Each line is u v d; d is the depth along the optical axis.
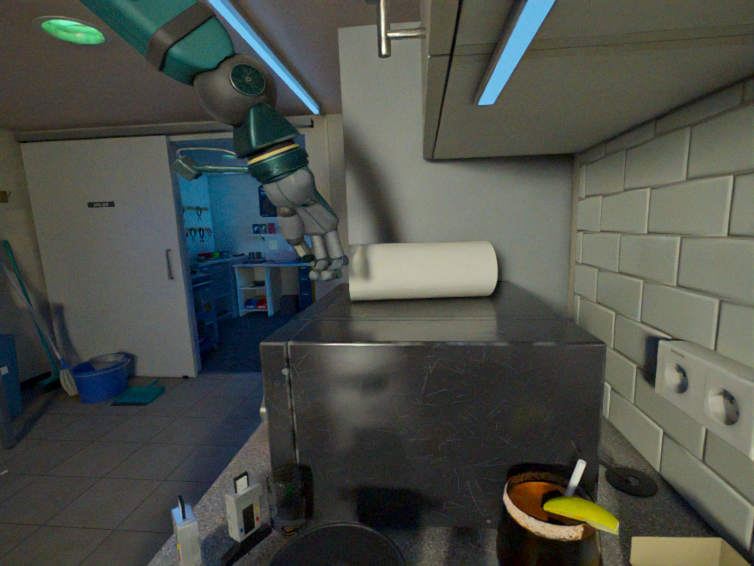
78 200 2.914
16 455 2.060
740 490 0.410
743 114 0.397
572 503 0.341
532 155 0.845
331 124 2.703
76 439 2.205
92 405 2.637
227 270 5.046
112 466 1.939
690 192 0.476
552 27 0.281
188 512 0.388
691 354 0.431
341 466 0.451
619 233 0.652
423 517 0.452
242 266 5.064
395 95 0.852
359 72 0.852
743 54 0.337
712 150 0.439
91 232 2.948
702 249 0.458
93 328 3.085
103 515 1.604
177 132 2.808
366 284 0.612
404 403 0.430
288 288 5.651
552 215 0.862
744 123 0.396
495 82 0.361
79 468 1.930
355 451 0.446
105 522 1.564
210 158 4.214
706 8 0.261
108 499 1.699
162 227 2.884
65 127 2.843
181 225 3.021
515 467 0.430
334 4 1.371
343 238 2.831
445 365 0.418
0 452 2.093
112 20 0.341
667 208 0.521
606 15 0.267
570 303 0.882
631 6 0.256
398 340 0.424
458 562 0.419
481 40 0.298
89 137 2.880
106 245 2.953
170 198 2.840
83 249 2.978
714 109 0.436
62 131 2.906
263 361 0.439
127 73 1.913
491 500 0.439
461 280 0.617
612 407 0.684
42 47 1.625
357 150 0.880
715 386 0.394
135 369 3.110
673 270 0.512
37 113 2.500
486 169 0.860
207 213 5.511
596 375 0.403
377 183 0.888
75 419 2.444
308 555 0.328
